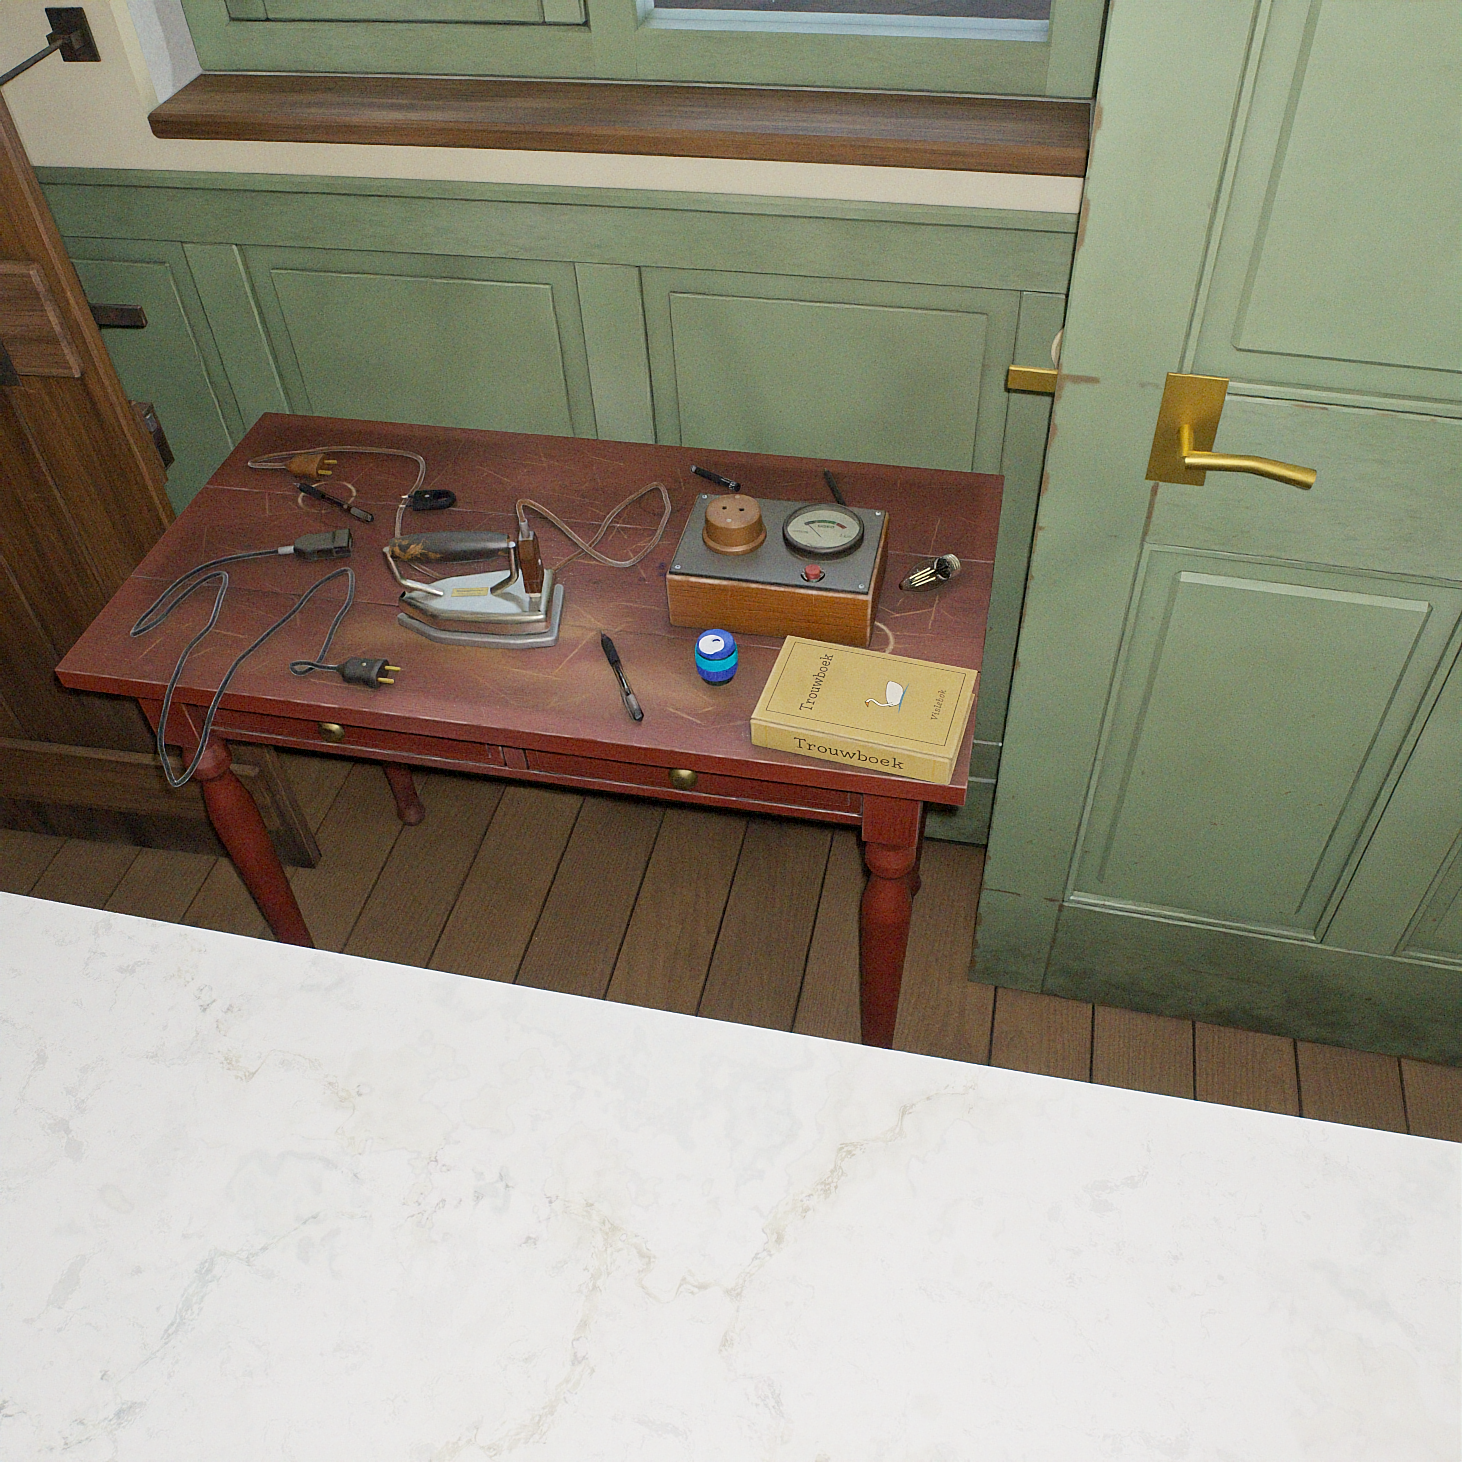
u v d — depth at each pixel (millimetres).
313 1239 842
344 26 1552
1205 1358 769
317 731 1517
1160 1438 740
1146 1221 829
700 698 1366
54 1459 753
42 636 1878
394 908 2140
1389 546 1285
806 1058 920
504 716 1359
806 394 1649
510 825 2253
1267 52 1017
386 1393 775
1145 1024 1935
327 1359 789
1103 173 1100
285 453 1705
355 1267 829
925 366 1586
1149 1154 860
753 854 2188
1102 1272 808
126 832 2208
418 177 1531
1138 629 1454
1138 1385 760
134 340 1808
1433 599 1332
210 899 2167
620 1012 952
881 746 1261
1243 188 1095
